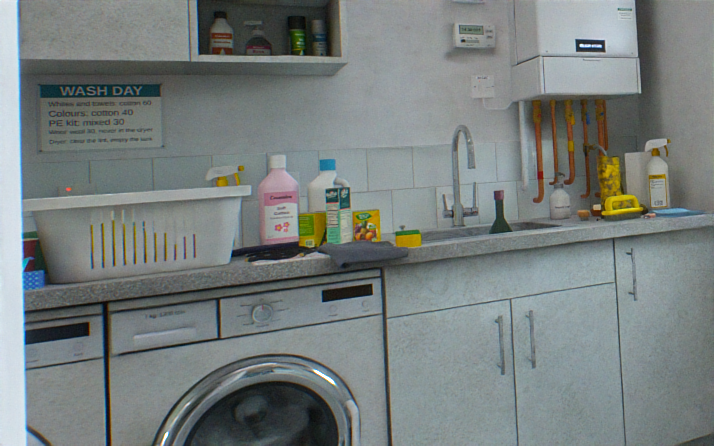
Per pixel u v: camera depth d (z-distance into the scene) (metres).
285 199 2.380
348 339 2.037
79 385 1.733
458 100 2.815
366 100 2.644
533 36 2.717
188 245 1.894
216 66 2.225
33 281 1.698
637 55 2.894
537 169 2.878
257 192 2.439
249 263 1.958
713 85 2.751
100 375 1.754
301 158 2.514
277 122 2.493
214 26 2.344
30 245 1.758
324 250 2.018
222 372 1.859
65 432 1.714
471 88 2.837
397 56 2.710
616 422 2.424
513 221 2.820
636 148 3.189
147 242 1.844
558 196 2.803
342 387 1.992
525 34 2.782
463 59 2.836
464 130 2.589
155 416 1.803
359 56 2.643
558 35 2.723
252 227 2.425
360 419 2.038
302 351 1.977
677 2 2.940
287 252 2.035
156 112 2.317
